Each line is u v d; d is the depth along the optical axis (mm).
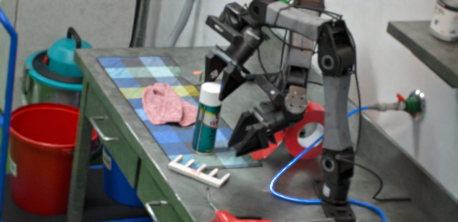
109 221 3964
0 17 3441
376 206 2917
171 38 4169
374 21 3136
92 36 4676
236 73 2903
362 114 3174
